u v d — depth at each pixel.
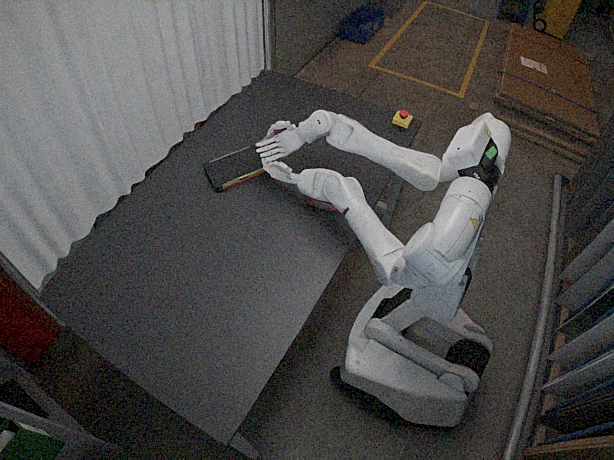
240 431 1.642
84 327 1.073
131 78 1.186
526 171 2.715
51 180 1.050
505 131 0.940
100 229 1.296
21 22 0.748
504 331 1.956
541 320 1.920
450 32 4.087
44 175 1.021
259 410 1.707
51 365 1.749
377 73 3.408
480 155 0.794
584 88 3.338
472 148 0.780
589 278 1.696
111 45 1.052
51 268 1.170
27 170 0.971
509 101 3.169
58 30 0.852
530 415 1.665
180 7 1.233
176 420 1.652
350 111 1.716
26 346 1.626
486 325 1.980
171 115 1.461
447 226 0.756
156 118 1.382
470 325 1.497
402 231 2.347
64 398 1.652
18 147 0.905
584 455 1.135
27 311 1.583
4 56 0.749
